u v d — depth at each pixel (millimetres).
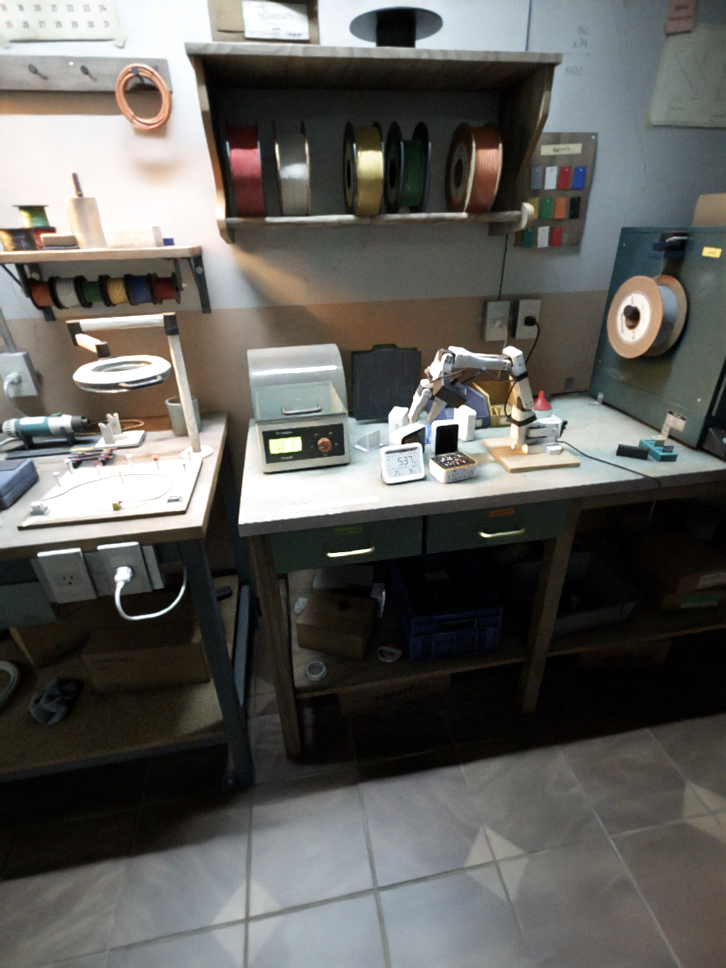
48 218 1159
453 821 1202
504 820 1202
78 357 1315
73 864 1140
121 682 1267
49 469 1106
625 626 1447
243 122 1139
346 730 1427
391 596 1581
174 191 1178
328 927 1026
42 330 1269
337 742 1395
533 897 1063
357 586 1585
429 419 1097
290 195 1060
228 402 1445
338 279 1338
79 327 962
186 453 1072
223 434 1289
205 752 1377
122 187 1157
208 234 1233
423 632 1305
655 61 1229
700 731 1398
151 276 1141
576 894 1066
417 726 1433
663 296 1161
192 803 1255
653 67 1234
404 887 1085
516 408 1124
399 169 1070
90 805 1257
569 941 997
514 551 1782
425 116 1197
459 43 1142
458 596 1567
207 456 1144
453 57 956
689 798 1237
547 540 1192
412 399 1372
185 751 1381
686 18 1194
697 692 1514
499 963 969
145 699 1260
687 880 1084
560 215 1351
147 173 1153
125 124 1103
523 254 1395
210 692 1275
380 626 1471
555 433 1150
